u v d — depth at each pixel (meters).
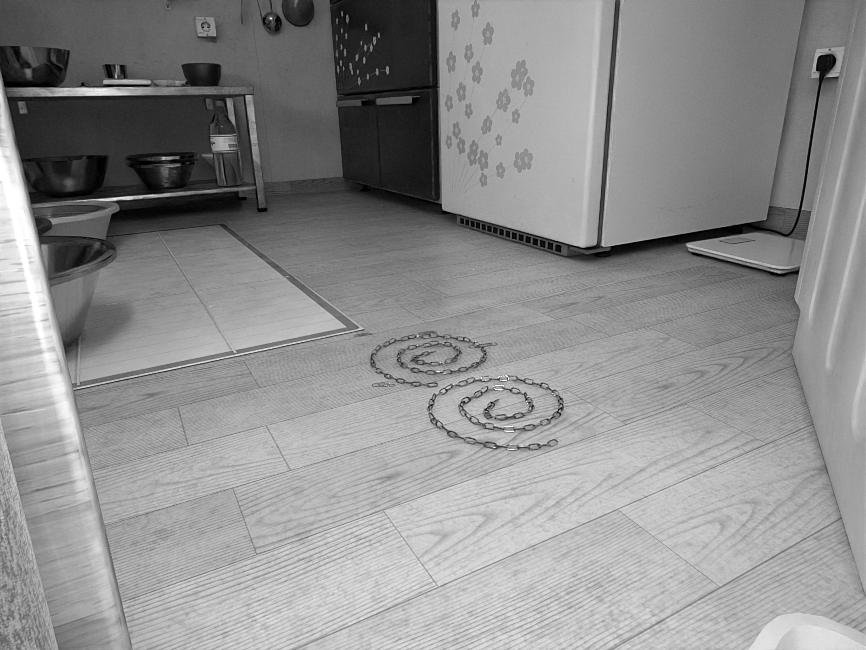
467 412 0.728
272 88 2.596
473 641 0.425
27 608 0.200
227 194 2.636
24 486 0.215
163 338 1.012
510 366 0.874
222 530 0.546
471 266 1.429
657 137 1.404
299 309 1.142
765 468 0.616
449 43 1.740
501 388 0.806
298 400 0.788
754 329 0.990
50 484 0.218
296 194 2.762
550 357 0.901
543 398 0.776
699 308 1.097
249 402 0.786
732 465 0.622
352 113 2.557
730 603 0.452
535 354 0.913
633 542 0.517
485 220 1.750
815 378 0.715
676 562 0.493
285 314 1.116
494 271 1.380
